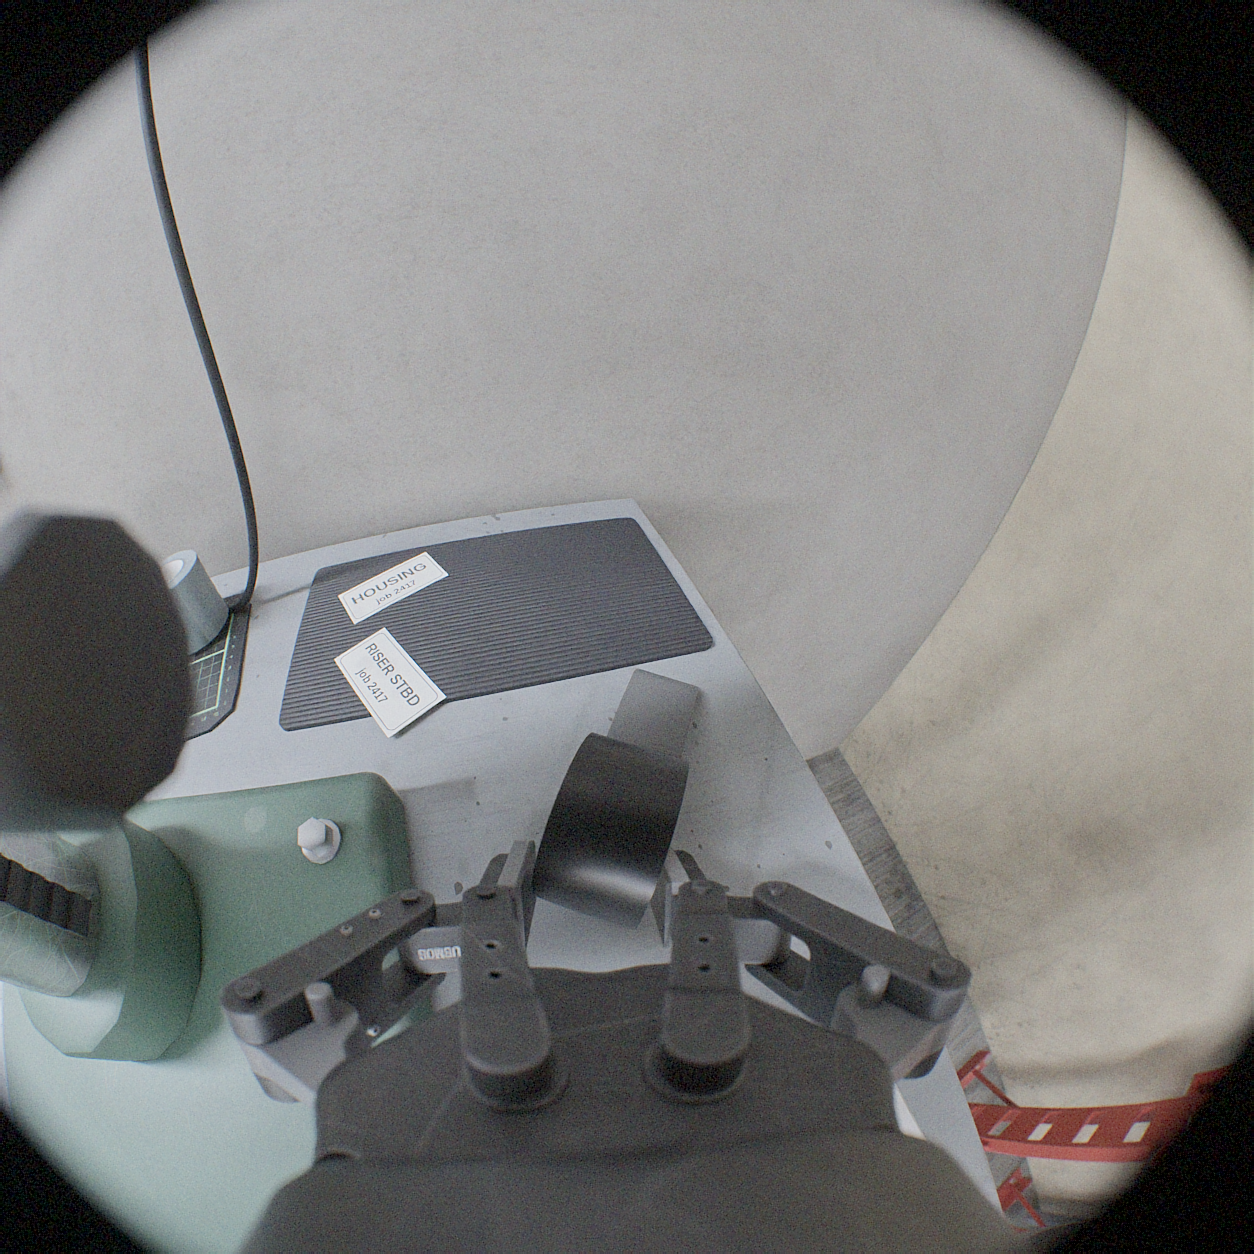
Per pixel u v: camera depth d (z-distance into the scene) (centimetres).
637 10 7.2
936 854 83.9
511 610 25.5
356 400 24.3
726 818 17.8
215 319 15.8
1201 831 20.2
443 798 17.8
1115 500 35.7
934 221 20.3
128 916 6.3
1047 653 54.4
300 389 22.1
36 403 10.5
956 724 78.3
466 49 8.3
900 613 71.0
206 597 21.1
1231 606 17.5
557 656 23.3
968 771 75.1
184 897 9.2
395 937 7.3
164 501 22.3
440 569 27.8
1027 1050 41.6
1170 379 18.5
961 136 12.3
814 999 6.7
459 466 30.9
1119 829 37.2
